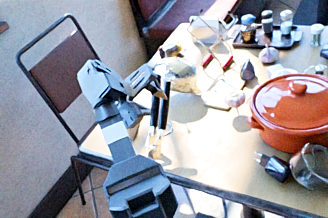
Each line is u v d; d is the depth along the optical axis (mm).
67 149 1805
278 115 794
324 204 710
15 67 1463
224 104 999
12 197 1555
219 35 1145
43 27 1553
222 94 1034
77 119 1833
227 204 1554
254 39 1194
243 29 1187
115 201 515
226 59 1182
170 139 966
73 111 1799
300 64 1061
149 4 2064
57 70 1408
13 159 1528
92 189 1863
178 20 2093
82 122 1870
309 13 2551
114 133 624
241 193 780
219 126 954
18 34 1450
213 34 1257
